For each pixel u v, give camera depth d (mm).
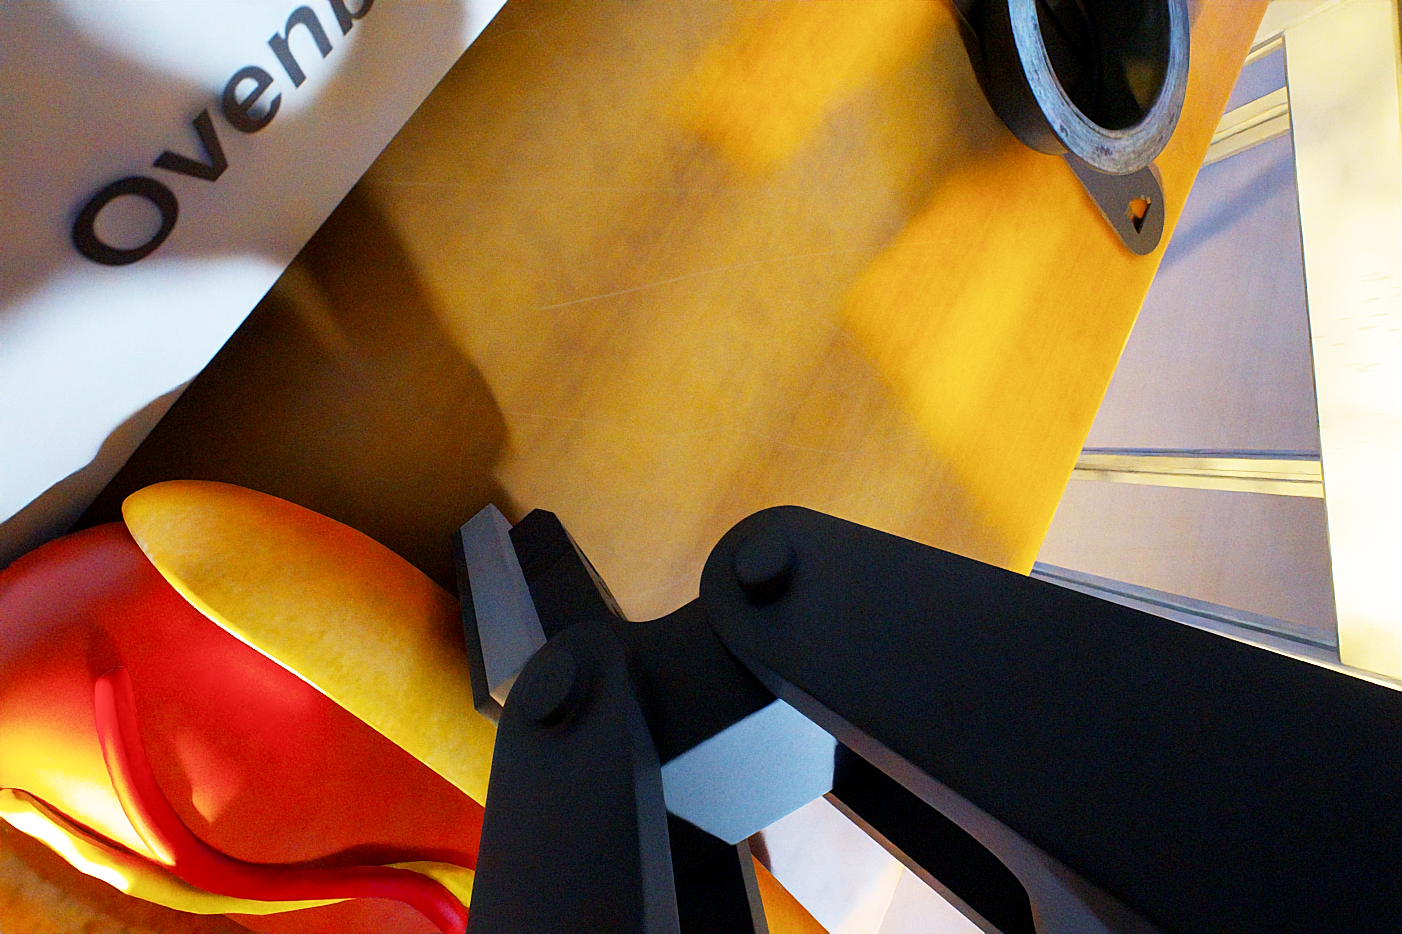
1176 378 1678
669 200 95
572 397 89
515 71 85
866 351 112
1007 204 127
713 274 98
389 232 78
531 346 86
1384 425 256
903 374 116
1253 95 1829
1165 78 121
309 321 75
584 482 90
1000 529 128
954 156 121
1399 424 251
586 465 90
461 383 82
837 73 108
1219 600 1789
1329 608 2092
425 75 62
